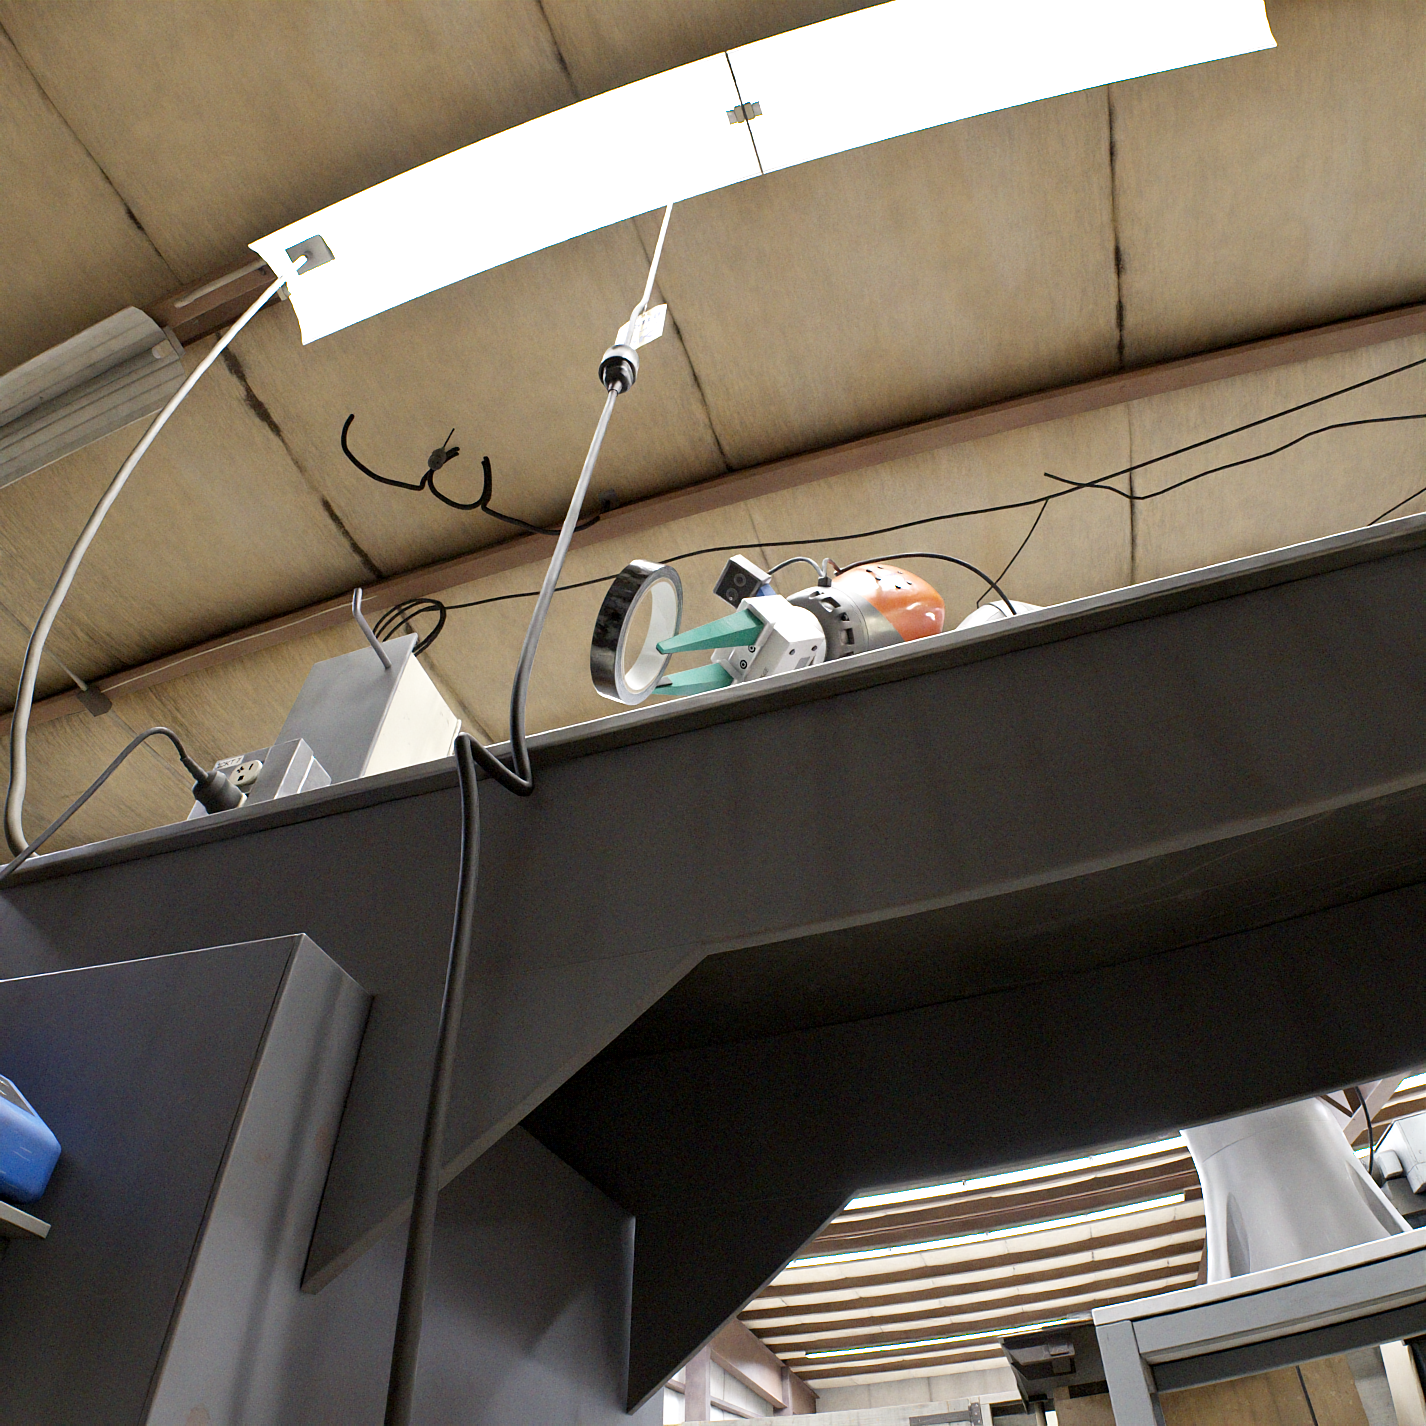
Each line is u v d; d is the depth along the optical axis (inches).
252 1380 10.16
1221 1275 32.07
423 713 37.24
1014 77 67.66
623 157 70.77
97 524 41.37
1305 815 12.81
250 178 75.74
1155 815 13.42
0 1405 9.05
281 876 18.62
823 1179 22.48
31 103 68.80
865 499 108.19
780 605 32.85
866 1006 25.36
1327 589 15.63
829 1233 380.04
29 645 34.28
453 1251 15.28
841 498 108.28
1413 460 103.86
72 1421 8.73
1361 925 22.61
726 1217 22.41
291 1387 10.72
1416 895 22.60
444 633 119.58
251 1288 10.72
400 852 18.06
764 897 14.63
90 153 72.61
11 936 20.04
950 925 22.85
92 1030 13.78
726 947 14.40
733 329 91.35
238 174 75.25
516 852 17.08
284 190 77.21
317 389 93.53
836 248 85.80
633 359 37.73
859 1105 23.77
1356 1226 29.75
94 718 127.72
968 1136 22.19
